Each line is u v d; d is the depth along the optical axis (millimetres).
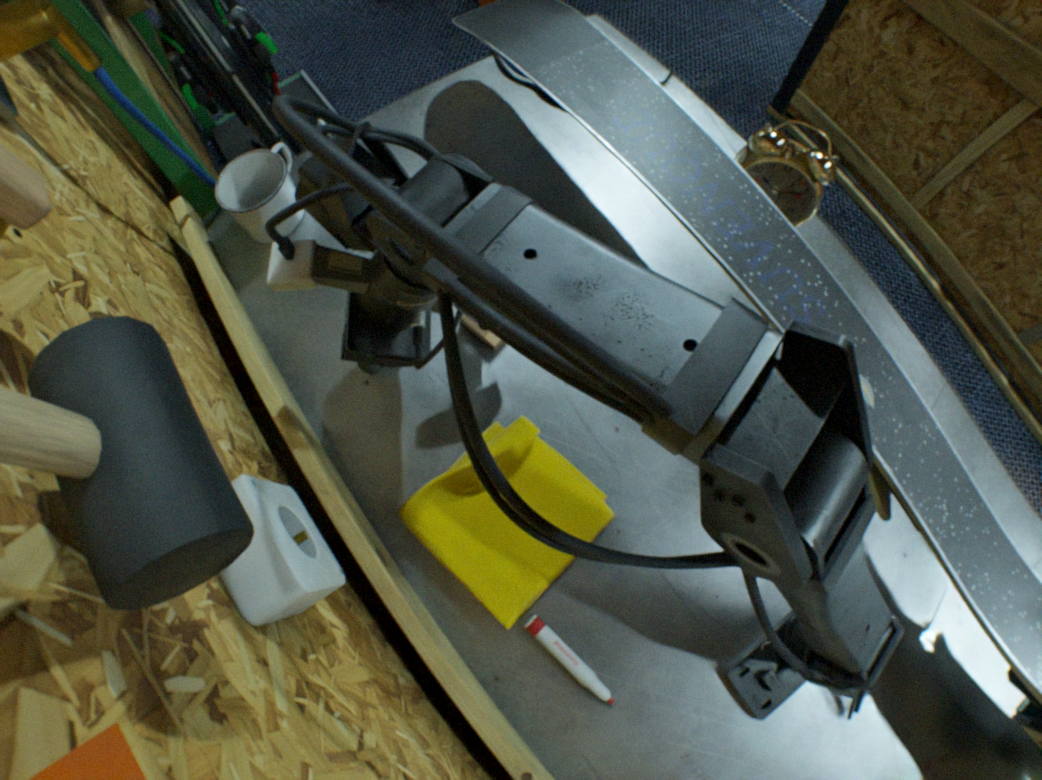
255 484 298
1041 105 1000
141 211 532
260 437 521
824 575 251
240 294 606
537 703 490
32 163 306
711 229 469
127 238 441
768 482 185
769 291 454
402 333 458
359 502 543
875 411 426
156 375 162
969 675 482
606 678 496
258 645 268
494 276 168
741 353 210
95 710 137
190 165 514
